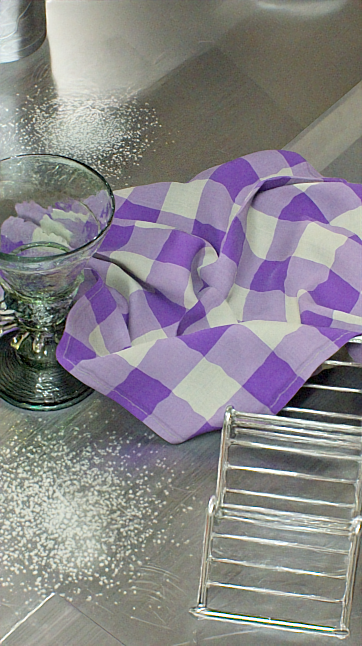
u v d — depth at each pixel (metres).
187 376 0.944
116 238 1.044
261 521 0.897
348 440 0.958
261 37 1.214
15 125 1.143
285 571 0.860
